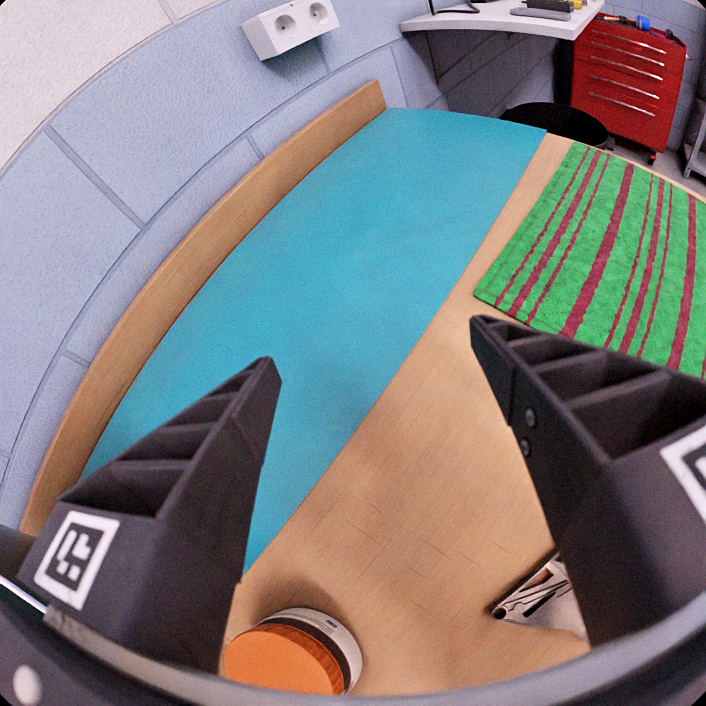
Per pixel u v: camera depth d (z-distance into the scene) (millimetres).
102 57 172
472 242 313
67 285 282
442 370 267
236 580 53
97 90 194
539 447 53
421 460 240
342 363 299
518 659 140
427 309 295
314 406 289
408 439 251
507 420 69
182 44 230
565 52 1230
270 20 252
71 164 221
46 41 107
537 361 70
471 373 257
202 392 341
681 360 184
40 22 84
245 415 75
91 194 259
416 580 198
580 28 276
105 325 348
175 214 362
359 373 289
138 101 240
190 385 352
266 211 454
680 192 241
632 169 282
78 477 360
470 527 205
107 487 57
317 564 225
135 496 62
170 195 342
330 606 205
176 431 67
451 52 579
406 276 319
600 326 228
